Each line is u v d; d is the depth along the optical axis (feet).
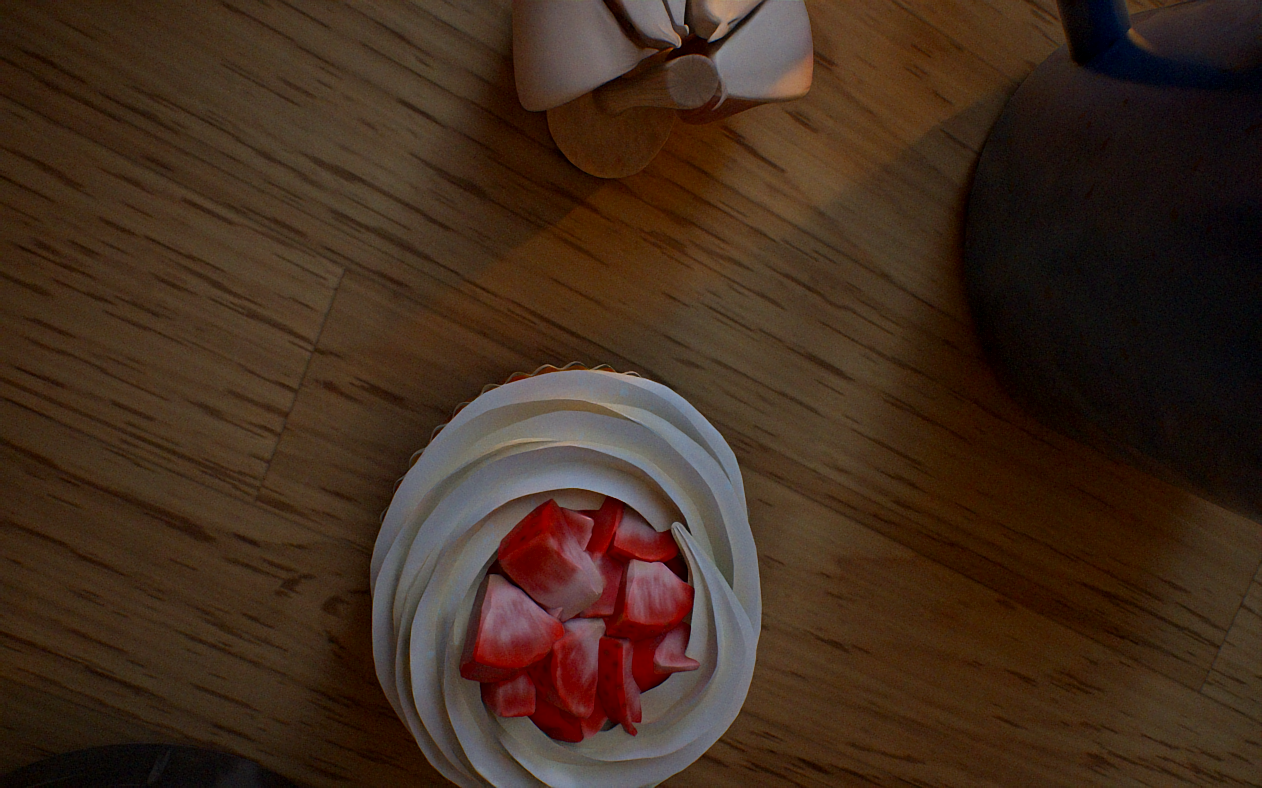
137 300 0.624
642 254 0.686
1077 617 0.808
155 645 0.661
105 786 0.613
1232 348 0.493
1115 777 0.842
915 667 0.784
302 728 0.691
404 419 0.671
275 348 0.646
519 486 0.546
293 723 0.689
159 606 0.657
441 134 0.646
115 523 0.643
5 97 0.591
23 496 0.629
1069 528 0.793
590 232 0.676
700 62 0.469
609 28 0.524
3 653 0.642
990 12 0.709
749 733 0.763
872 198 0.714
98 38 0.597
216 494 0.653
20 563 0.635
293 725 0.689
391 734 0.704
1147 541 0.810
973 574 0.781
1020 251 0.654
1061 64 0.679
